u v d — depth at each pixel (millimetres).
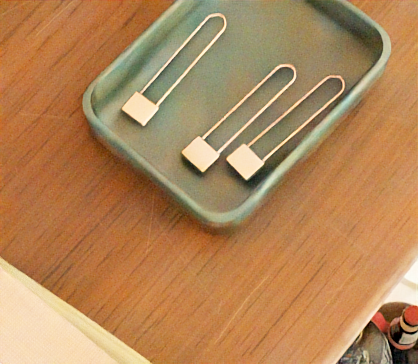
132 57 437
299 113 444
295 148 419
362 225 431
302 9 458
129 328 419
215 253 428
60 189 437
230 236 430
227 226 415
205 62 452
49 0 466
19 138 445
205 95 447
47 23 462
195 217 416
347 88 447
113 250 429
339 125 445
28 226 432
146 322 419
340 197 435
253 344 416
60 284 425
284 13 459
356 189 436
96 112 440
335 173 438
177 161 438
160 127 443
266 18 458
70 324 393
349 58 452
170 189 414
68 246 430
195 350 416
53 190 437
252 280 424
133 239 430
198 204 431
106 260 428
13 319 395
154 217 433
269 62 452
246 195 432
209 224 414
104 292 423
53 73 454
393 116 446
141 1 465
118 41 459
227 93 447
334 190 436
